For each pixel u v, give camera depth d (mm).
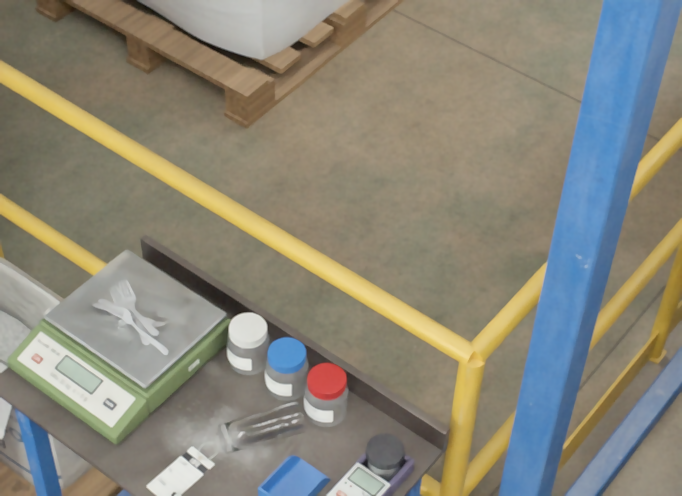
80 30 4808
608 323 3139
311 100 4587
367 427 2600
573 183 2006
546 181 4346
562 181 4348
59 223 4157
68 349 2626
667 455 3632
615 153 1916
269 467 2531
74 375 2596
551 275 2163
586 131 1927
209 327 2642
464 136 4484
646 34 1757
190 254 4084
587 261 2088
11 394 2631
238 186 4291
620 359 3853
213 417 2606
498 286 4030
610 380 3800
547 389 2351
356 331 3895
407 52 4778
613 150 1915
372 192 4290
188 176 2720
